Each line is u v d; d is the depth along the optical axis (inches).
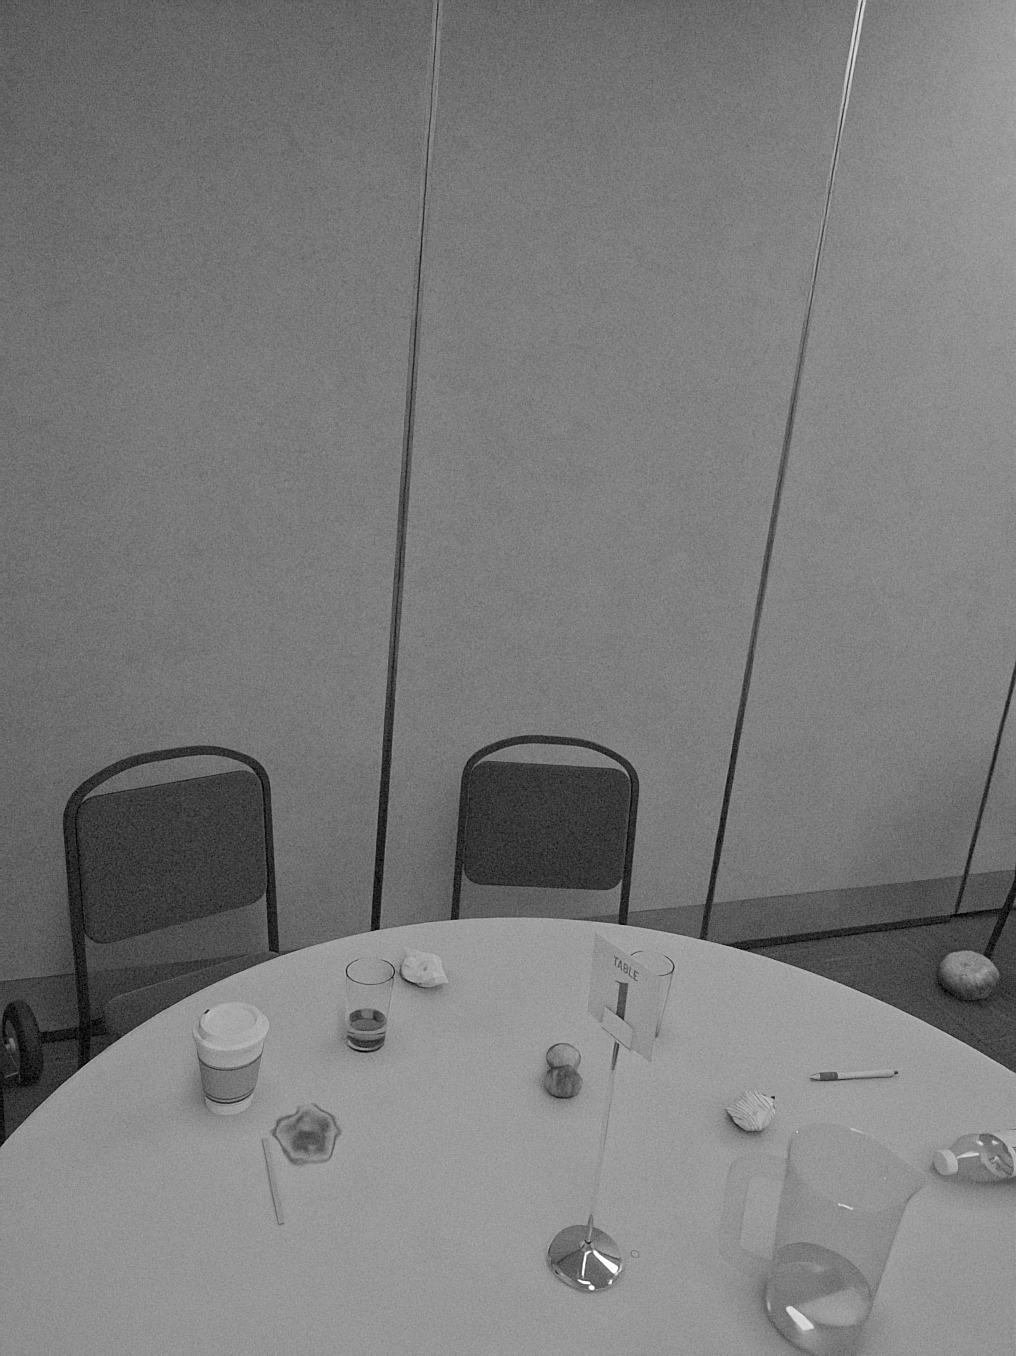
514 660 103.73
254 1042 48.55
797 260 102.51
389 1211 44.73
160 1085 51.34
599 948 40.47
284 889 101.53
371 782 101.68
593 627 106.10
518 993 62.86
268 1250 42.04
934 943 135.97
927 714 128.17
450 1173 47.34
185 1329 38.13
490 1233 44.07
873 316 107.85
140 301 81.43
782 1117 53.67
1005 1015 119.72
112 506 85.11
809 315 104.88
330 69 81.68
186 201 80.58
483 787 90.98
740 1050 59.25
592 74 89.54
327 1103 51.24
